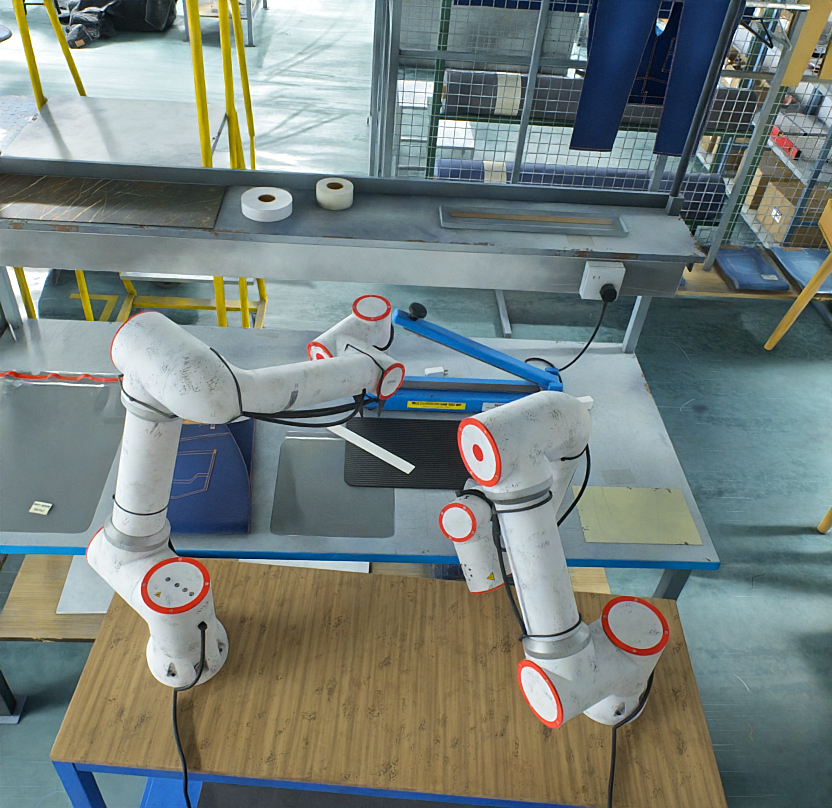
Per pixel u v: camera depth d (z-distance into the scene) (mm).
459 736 1399
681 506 1854
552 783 1347
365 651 1513
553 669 1275
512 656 1528
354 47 6805
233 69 6176
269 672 1466
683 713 1463
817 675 2439
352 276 1876
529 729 1418
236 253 1828
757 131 3297
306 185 1977
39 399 1978
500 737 1403
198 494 1738
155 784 1911
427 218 1912
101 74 5892
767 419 3368
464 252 1842
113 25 6694
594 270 1843
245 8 6739
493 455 1214
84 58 6126
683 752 1406
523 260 1860
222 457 1829
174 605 1319
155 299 3465
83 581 2242
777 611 2612
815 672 2447
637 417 2090
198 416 1195
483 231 1882
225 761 1337
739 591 2663
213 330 2250
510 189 1998
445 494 1831
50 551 1652
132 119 2360
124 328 1246
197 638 1380
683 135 3264
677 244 1902
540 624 1280
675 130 3253
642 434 2040
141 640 1498
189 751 1345
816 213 4181
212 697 1421
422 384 2032
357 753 1363
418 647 1528
